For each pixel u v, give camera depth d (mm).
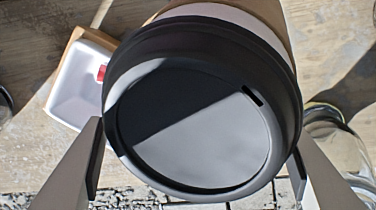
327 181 129
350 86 398
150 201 1336
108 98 131
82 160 136
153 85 126
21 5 407
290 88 125
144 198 1340
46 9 406
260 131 125
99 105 421
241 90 116
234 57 116
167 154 140
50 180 128
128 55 127
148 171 146
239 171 136
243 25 128
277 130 120
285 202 1272
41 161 493
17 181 513
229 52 117
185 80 122
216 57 114
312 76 399
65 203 120
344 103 407
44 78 441
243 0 147
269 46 124
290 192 1253
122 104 133
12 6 409
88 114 414
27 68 438
